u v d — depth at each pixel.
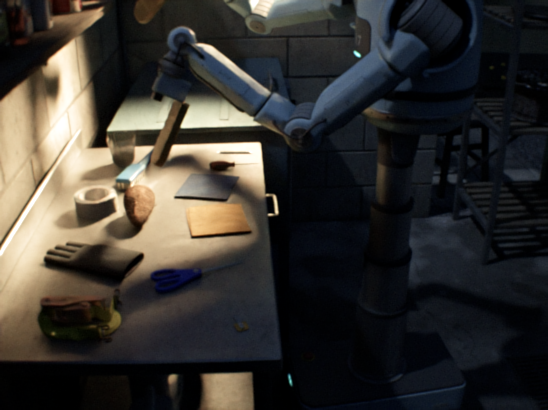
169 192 1.667
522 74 2.929
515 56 2.489
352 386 1.869
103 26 2.459
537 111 2.710
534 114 2.722
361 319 1.832
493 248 3.077
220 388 1.812
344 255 3.041
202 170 1.800
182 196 1.631
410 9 1.207
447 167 3.553
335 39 2.938
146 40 2.882
